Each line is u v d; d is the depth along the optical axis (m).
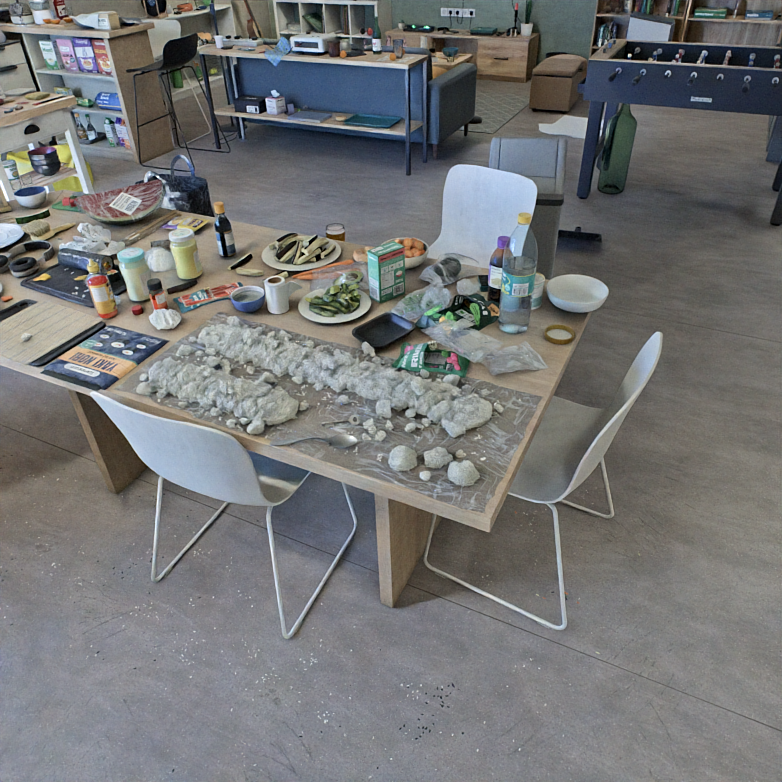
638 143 5.613
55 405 2.864
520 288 1.726
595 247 3.992
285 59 5.029
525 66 7.401
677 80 3.960
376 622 1.961
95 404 2.207
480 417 1.506
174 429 1.486
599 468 2.460
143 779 1.626
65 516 2.338
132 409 1.505
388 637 1.920
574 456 1.872
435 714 1.736
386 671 1.836
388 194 4.802
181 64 5.066
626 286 3.587
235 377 1.692
